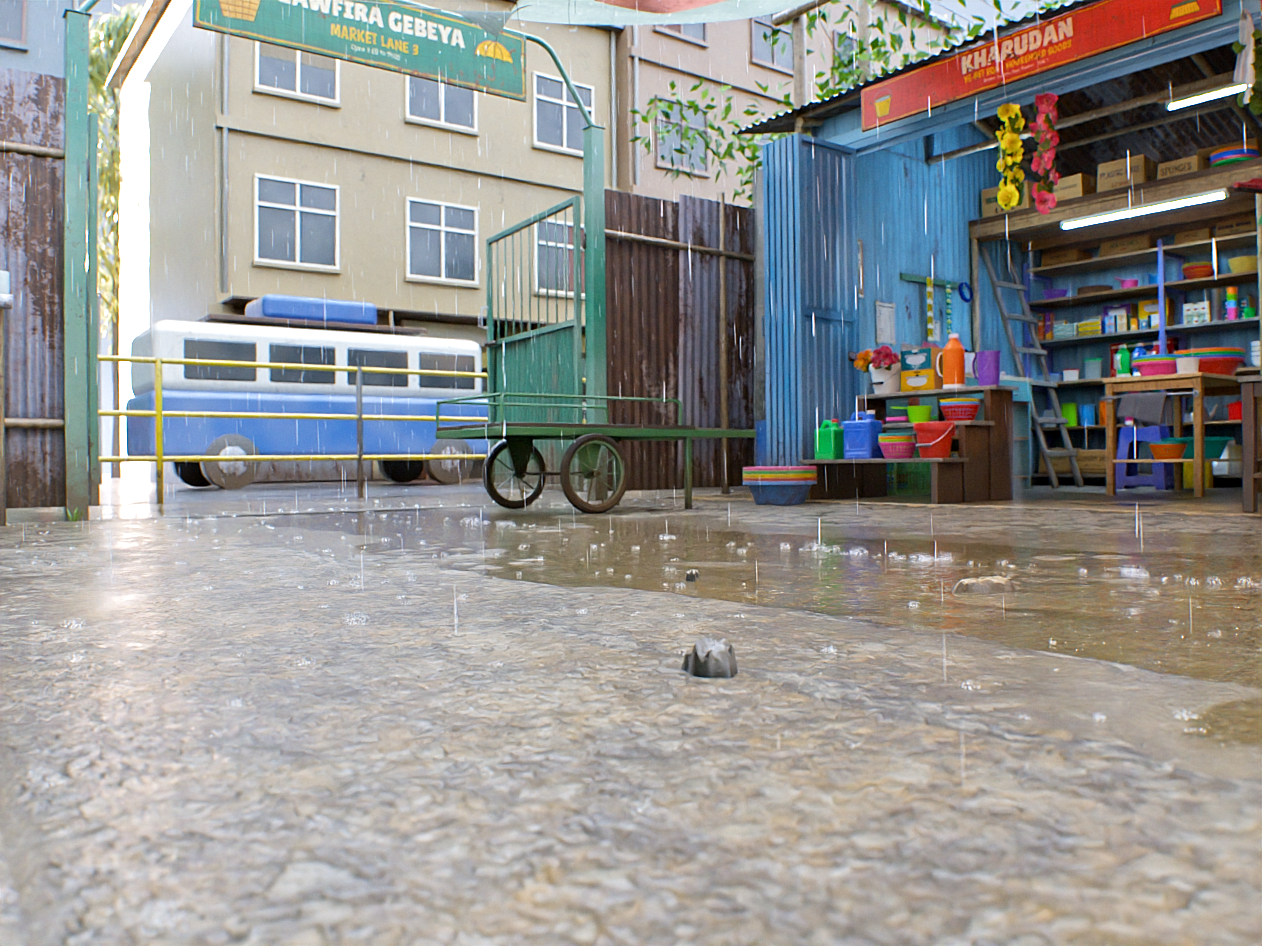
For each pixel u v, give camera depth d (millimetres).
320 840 638
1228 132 7450
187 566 2413
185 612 1659
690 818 668
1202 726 897
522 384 7306
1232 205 7046
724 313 7196
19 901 553
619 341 6690
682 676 1104
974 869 572
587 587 2008
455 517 4867
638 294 6785
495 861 599
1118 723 906
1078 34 5074
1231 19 4673
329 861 604
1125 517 3996
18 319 4547
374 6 5552
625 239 6668
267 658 1256
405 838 640
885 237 7324
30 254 4556
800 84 6803
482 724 917
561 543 3179
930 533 3314
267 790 740
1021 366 7789
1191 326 7324
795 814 669
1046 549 2717
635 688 1049
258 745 860
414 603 1767
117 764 800
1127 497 5680
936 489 5140
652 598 1780
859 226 7148
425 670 1177
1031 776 733
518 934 507
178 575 2214
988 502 5260
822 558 2575
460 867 591
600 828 654
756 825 651
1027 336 8424
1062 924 499
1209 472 7097
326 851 620
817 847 610
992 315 8179
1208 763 782
